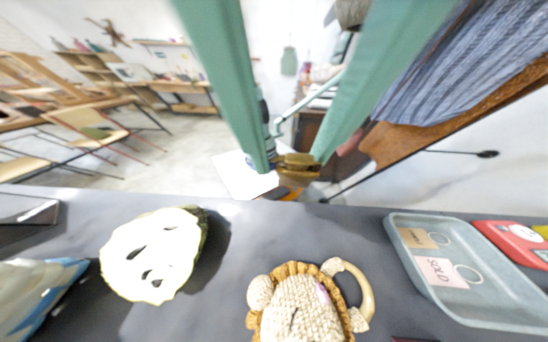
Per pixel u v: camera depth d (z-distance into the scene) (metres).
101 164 1.455
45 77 1.055
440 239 0.159
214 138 2.058
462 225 0.160
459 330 0.106
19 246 0.140
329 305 0.086
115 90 2.682
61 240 0.146
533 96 0.316
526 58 0.098
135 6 1.641
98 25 1.787
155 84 2.145
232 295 0.117
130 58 2.182
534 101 0.314
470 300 0.116
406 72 0.200
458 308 0.107
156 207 0.183
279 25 1.722
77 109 0.958
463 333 0.105
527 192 0.311
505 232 0.156
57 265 0.106
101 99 1.365
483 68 0.124
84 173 1.249
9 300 0.083
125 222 0.164
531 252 0.139
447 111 0.149
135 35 1.902
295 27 1.731
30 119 0.915
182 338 0.098
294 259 0.140
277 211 0.185
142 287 0.097
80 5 1.660
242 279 0.126
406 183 0.620
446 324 0.108
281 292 0.095
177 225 0.122
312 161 0.066
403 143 0.294
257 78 2.361
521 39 0.104
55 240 0.145
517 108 0.337
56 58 2.248
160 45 1.995
